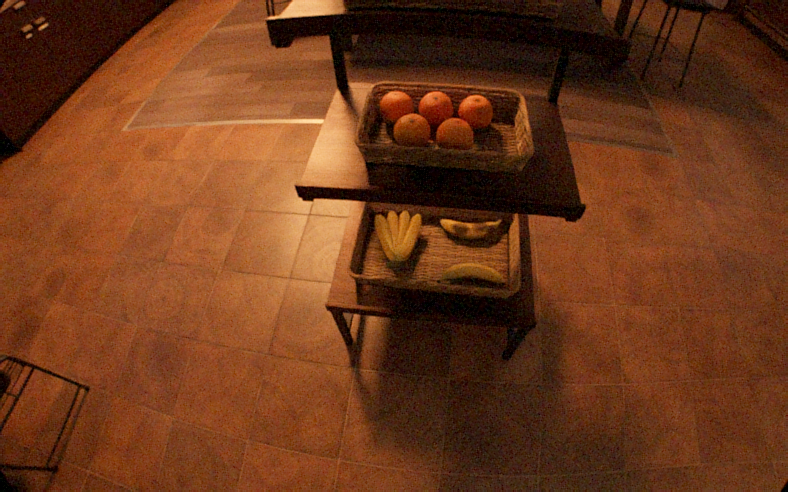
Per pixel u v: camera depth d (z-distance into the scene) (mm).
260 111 2155
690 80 2360
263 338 1370
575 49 512
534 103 917
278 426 1185
